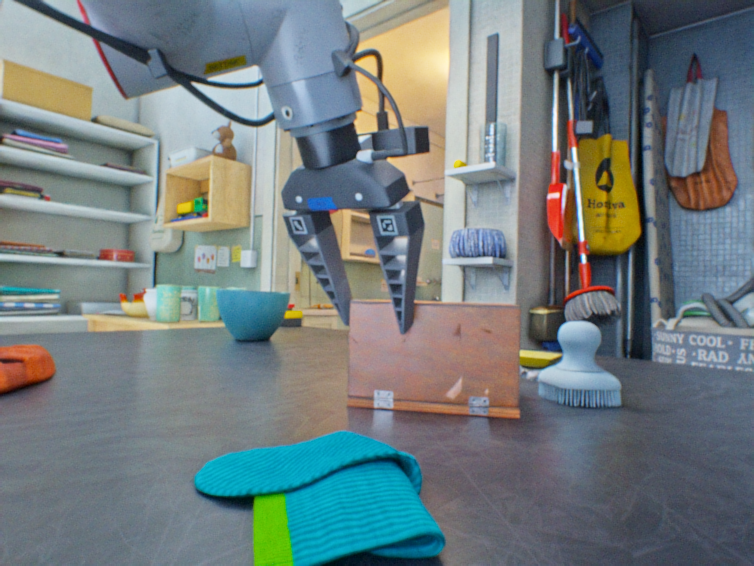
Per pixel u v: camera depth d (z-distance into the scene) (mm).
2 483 293
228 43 350
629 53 1878
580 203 1601
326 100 382
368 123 3882
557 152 1592
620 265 1828
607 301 1480
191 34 317
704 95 1972
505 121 1479
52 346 947
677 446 406
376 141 461
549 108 1642
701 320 1745
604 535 249
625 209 1713
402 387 505
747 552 236
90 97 2631
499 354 488
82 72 2898
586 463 358
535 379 691
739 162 1915
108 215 2768
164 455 349
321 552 212
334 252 505
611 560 225
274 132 2198
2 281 2591
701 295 1982
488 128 1424
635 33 1815
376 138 460
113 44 293
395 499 249
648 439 424
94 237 2941
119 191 3051
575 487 311
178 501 275
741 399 613
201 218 2211
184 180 2527
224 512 263
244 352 938
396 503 245
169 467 326
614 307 1481
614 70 1911
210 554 221
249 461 329
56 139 2539
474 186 1537
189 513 260
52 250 2551
